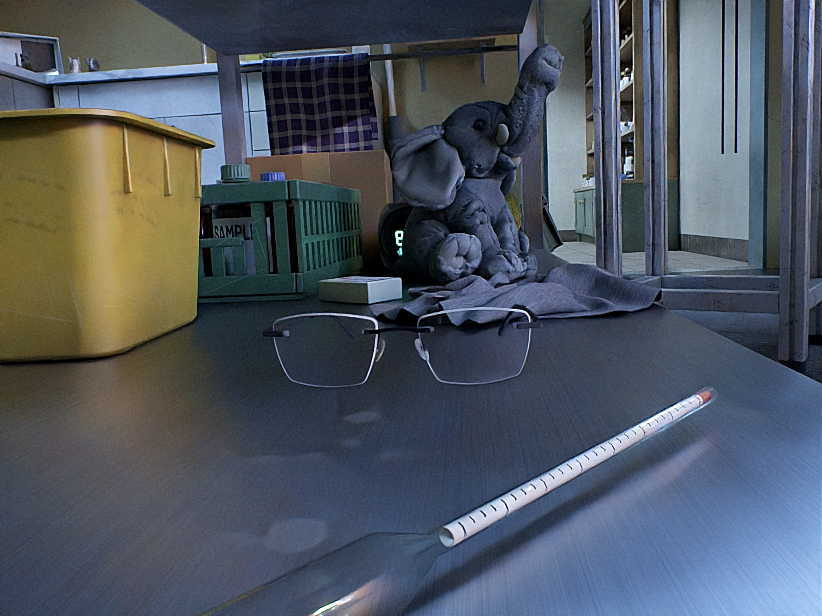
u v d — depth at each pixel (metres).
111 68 3.236
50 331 0.466
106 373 0.427
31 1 3.228
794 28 1.172
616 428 0.271
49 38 2.971
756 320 1.787
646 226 1.637
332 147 1.597
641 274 3.117
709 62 3.858
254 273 0.810
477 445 0.259
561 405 0.307
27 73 2.552
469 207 0.848
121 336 0.483
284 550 0.184
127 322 0.489
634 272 3.226
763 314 1.873
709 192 3.942
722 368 0.359
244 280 0.774
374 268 1.206
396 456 0.252
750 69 3.144
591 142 6.290
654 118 1.595
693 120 4.168
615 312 0.566
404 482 0.227
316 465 0.247
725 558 0.168
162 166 0.540
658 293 0.605
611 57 1.359
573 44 6.275
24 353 0.470
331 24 1.328
